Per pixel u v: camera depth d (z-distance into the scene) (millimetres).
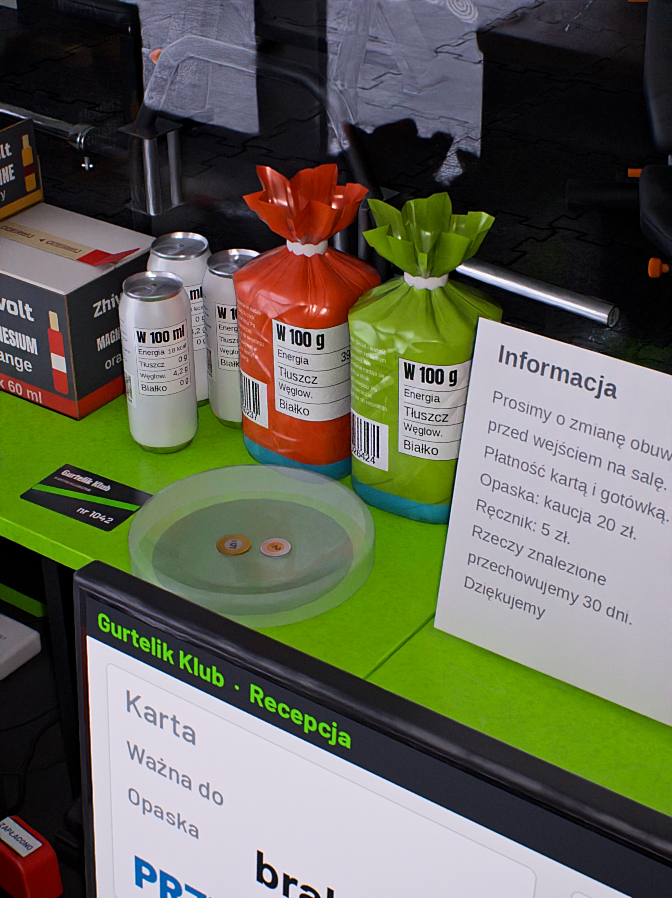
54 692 1565
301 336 1167
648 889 829
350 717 913
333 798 945
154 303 1208
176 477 1248
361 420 1171
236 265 1251
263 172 1187
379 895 951
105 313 1307
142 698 1015
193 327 1291
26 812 1429
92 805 1088
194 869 1047
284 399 1203
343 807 942
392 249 1096
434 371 1118
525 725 1007
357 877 957
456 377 1121
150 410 1250
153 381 1236
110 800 1073
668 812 943
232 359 1268
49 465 1265
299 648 1073
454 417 1137
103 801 1078
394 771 907
